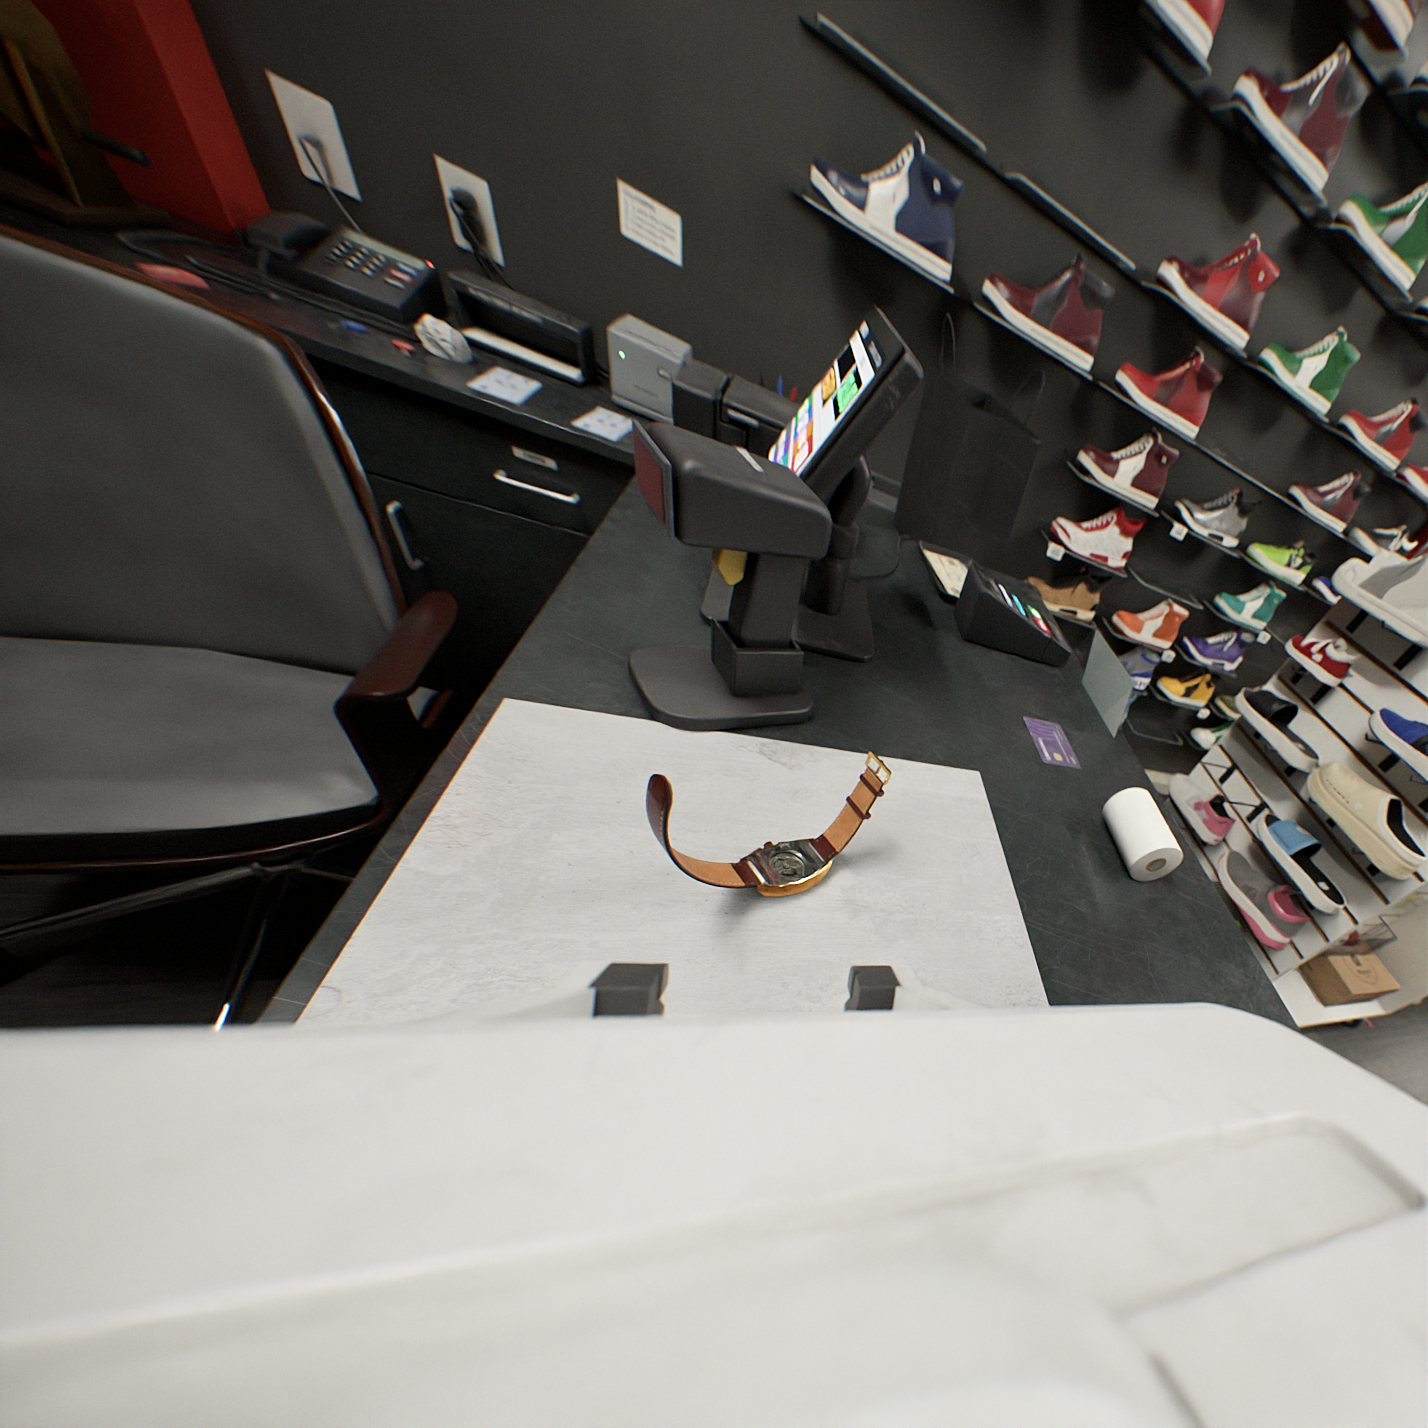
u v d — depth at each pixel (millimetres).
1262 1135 65
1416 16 1013
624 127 957
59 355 604
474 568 1045
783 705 431
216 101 831
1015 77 1022
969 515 1017
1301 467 1757
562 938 261
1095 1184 52
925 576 797
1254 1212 51
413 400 855
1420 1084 2090
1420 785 980
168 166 820
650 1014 96
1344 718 1120
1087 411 1480
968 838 435
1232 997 442
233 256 834
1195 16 942
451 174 947
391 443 885
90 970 858
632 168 992
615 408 1058
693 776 361
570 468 967
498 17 853
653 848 313
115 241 728
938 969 338
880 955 328
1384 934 2105
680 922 290
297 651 841
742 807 360
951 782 476
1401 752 933
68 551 693
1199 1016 98
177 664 740
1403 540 1935
